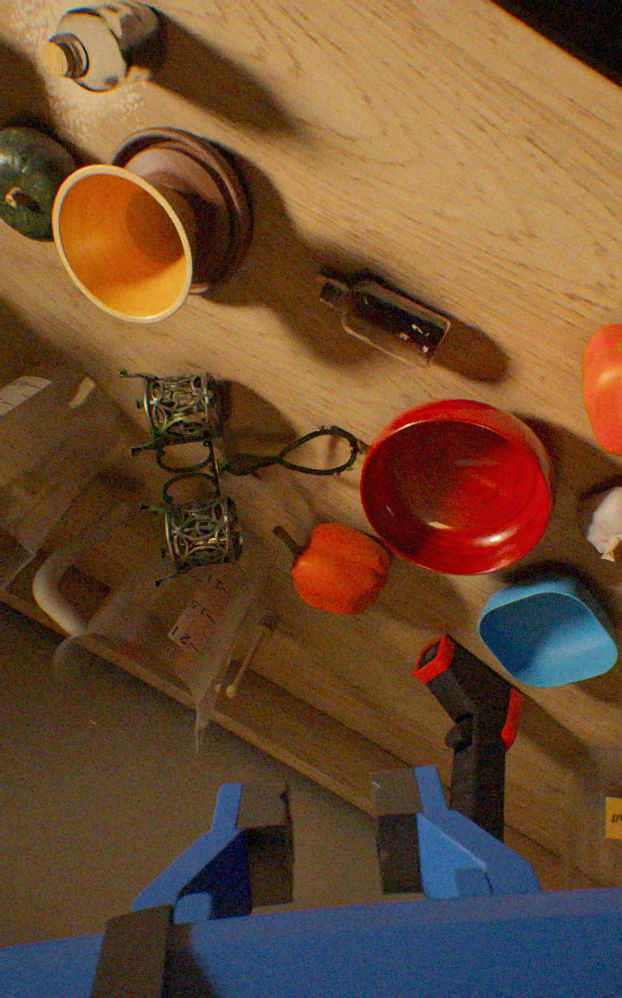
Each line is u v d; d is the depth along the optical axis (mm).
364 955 112
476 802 653
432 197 524
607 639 671
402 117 504
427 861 154
